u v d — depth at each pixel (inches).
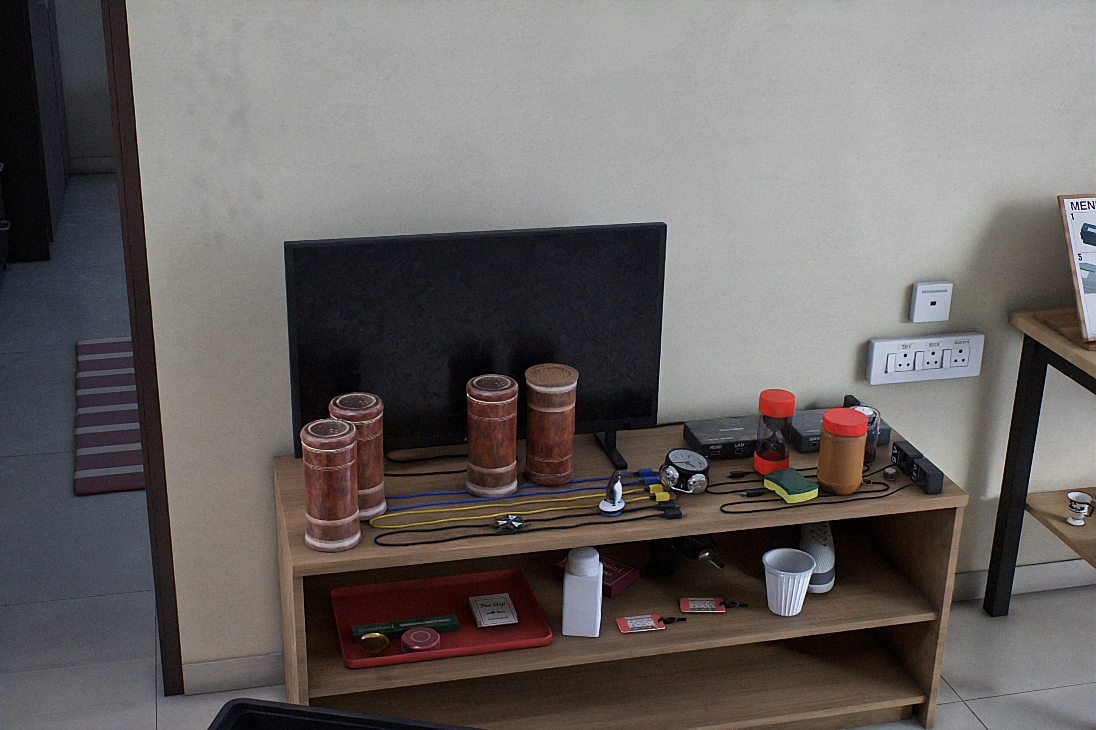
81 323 203.54
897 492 111.66
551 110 111.40
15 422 172.24
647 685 119.48
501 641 110.53
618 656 109.93
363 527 104.66
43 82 231.19
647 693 118.43
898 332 126.39
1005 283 127.26
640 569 121.33
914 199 121.99
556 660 108.66
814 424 119.26
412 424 111.60
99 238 240.70
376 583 116.63
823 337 124.71
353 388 109.31
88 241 239.04
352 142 108.51
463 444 118.06
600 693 118.29
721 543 125.78
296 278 105.10
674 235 117.77
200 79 104.14
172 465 114.36
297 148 107.67
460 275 108.12
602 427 115.80
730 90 114.39
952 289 126.15
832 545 119.95
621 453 117.11
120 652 127.76
